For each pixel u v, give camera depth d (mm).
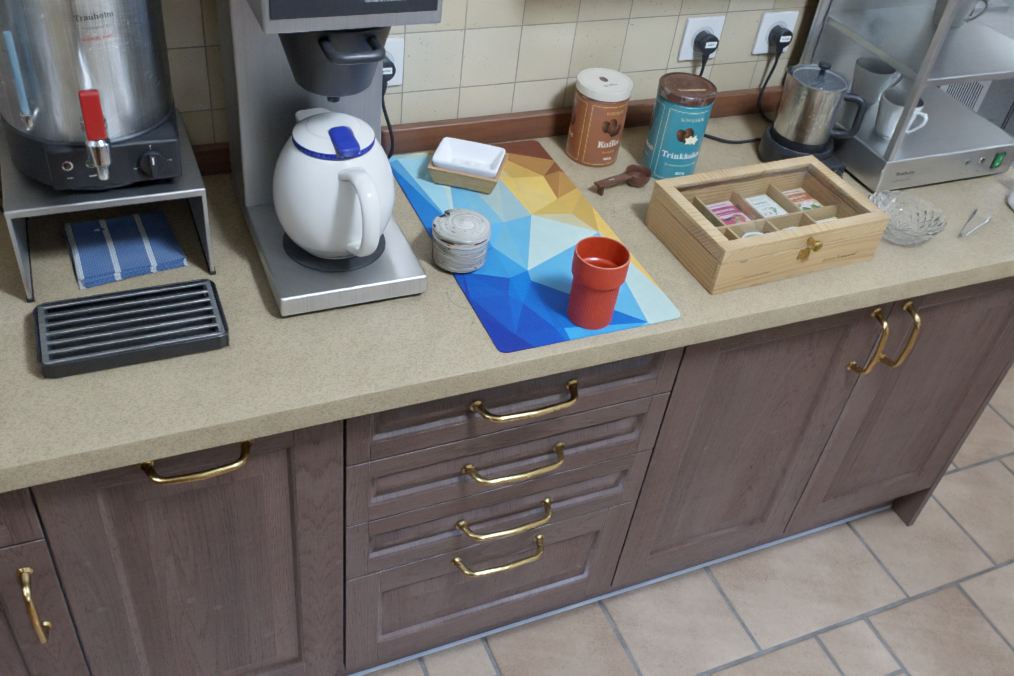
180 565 1386
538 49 1714
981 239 1715
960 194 1832
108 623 1404
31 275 1344
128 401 1192
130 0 1137
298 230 1322
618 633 2055
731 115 1973
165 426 1167
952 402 2040
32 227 1436
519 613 1876
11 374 1204
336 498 1426
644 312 1440
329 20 1095
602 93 1658
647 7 1748
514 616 1876
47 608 1332
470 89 1711
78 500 1224
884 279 1583
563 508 1693
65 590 1323
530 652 1995
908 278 1593
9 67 1145
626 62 1809
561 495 1665
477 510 1603
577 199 1661
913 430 2044
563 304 1433
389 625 1727
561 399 1489
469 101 1727
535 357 1339
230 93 1395
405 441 1405
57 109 1170
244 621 1536
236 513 1362
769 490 1971
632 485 1734
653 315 1437
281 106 1381
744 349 1610
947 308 1782
